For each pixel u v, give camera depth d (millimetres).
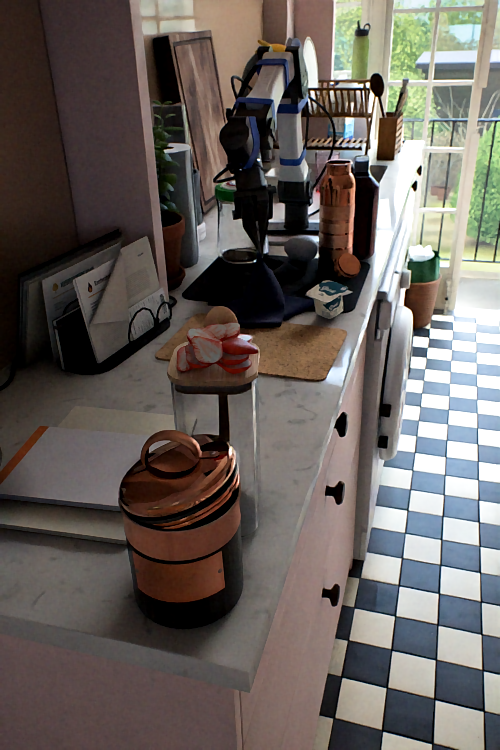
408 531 2046
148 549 603
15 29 1061
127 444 892
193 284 1441
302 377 1068
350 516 1692
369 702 1555
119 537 749
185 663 623
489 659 1648
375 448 1774
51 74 1168
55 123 1190
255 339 1195
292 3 2672
